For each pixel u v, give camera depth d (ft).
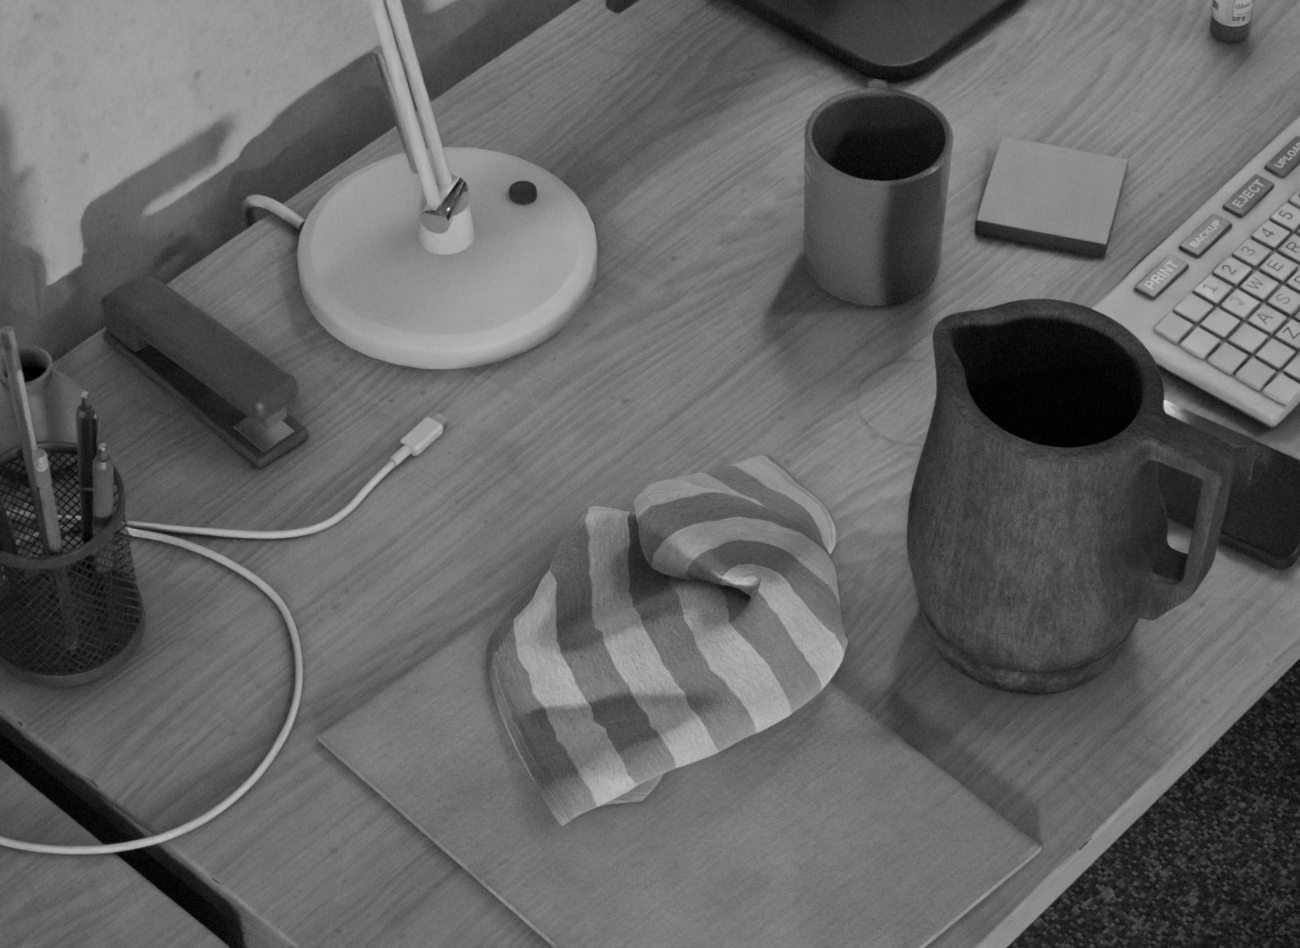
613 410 6.230
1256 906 8.452
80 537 5.905
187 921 5.462
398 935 5.444
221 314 6.402
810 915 5.449
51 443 5.734
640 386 6.271
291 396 6.065
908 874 5.503
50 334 6.568
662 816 5.585
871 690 5.783
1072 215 6.533
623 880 5.498
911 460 6.144
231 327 6.378
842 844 5.545
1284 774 8.734
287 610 5.891
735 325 6.378
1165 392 6.258
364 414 6.225
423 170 6.279
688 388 6.267
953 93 6.825
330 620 5.892
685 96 6.819
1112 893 8.483
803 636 5.674
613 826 5.572
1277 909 8.445
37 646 5.840
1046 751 5.692
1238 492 6.048
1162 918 8.430
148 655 5.839
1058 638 5.611
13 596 5.640
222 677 5.806
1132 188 6.635
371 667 5.821
